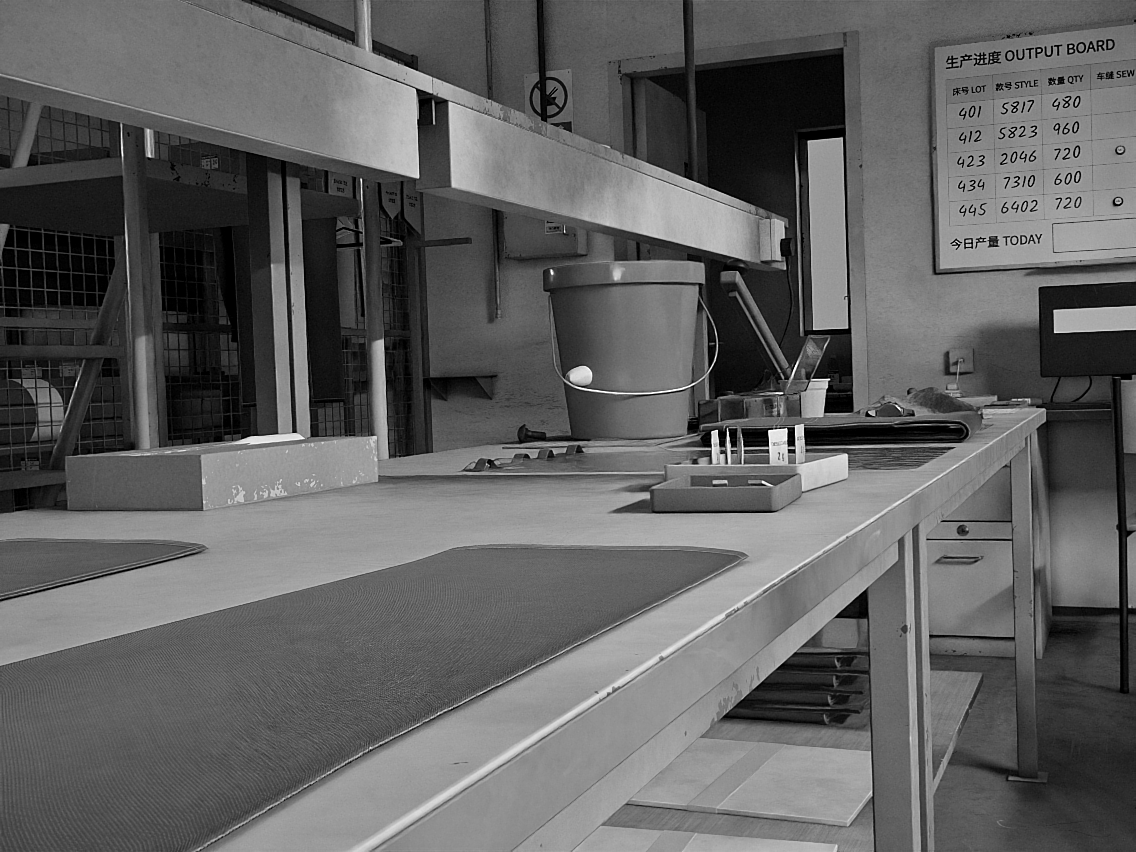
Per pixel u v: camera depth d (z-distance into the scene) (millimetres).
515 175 1803
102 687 497
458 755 409
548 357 5550
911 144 4998
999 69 4864
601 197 2098
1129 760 3173
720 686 763
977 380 4951
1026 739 3049
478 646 552
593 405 2216
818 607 1005
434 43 5673
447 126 1632
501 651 542
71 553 915
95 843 328
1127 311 4481
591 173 2061
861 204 5070
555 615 616
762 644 687
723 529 963
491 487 1405
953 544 4342
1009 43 4848
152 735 426
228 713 451
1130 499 4727
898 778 1364
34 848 325
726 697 774
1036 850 2614
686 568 750
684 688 567
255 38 1268
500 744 420
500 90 5575
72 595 761
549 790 434
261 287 1648
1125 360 4490
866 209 5067
